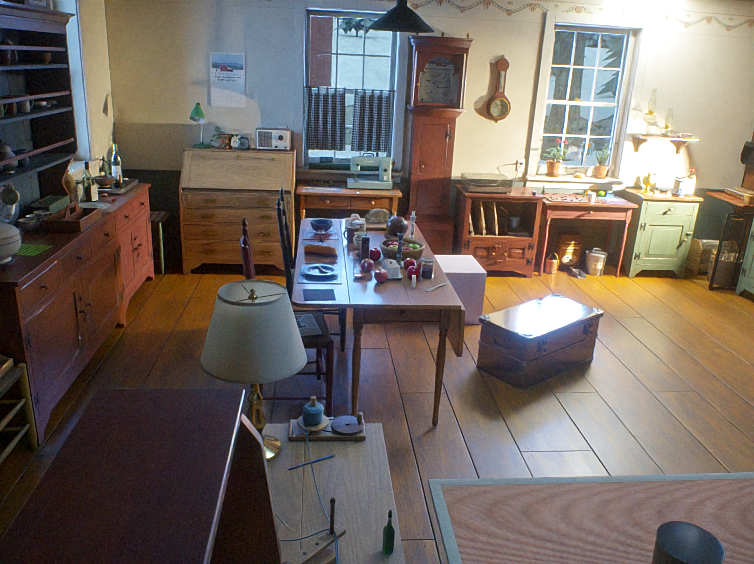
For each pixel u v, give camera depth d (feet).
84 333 11.977
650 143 19.849
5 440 10.123
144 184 16.764
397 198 18.145
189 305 15.987
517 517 8.967
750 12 18.746
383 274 10.760
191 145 18.663
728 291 19.093
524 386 12.626
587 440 10.978
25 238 11.120
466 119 19.106
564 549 8.396
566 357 13.348
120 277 14.147
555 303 14.098
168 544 2.097
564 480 9.827
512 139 19.431
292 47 17.998
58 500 2.271
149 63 17.806
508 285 18.648
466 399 12.145
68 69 12.630
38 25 11.188
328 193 17.809
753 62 19.262
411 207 19.027
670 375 13.516
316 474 5.927
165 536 2.131
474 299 15.469
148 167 18.764
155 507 2.266
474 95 18.889
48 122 12.934
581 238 20.121
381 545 5.088
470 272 15.223
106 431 2.703
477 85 18.797
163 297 16.419
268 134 18.059
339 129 18.971
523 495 9.441
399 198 19.741
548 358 12.897
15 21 10.324
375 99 18.747
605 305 17.427
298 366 5.720
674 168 20.191
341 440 6.480
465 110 19.015
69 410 11.074
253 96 18.355
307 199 17.942
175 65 17.885
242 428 3.078
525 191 19.119
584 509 9.192
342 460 6.156
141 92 18.048
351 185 18.399
